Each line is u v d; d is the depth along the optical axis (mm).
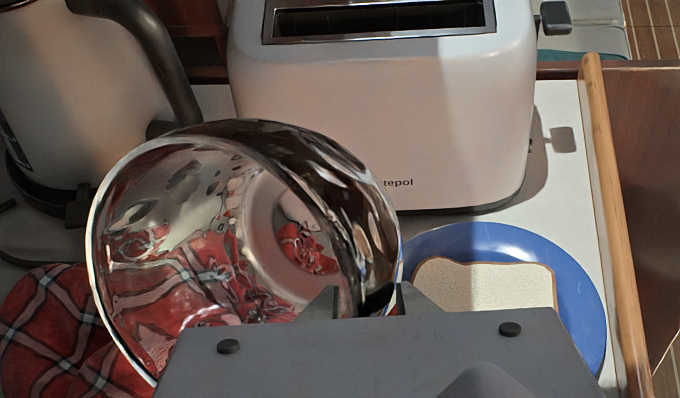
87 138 627
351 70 526
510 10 539
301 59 525
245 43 538
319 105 549
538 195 673
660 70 753
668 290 1109
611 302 592
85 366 509
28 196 681
